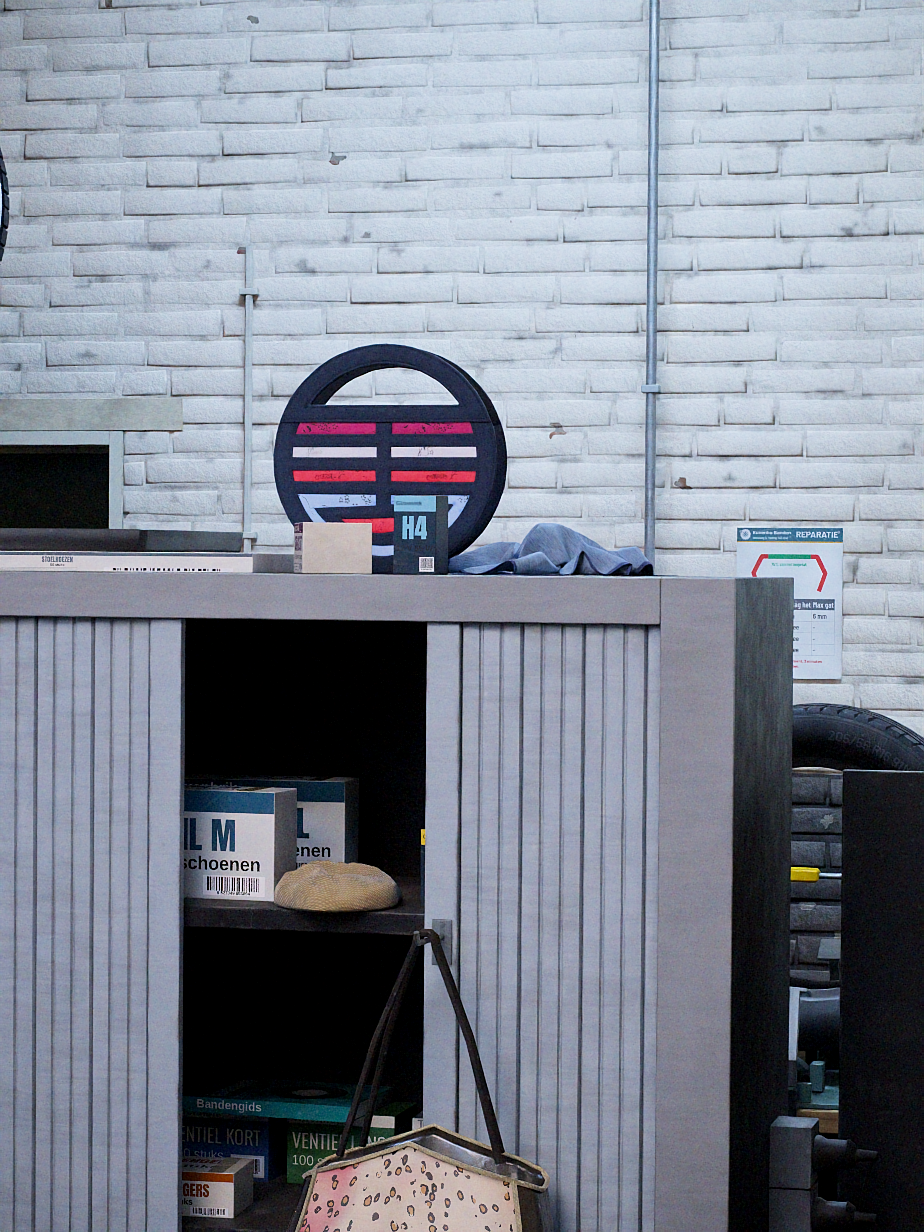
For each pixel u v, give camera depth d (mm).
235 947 3816
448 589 3315
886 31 6178
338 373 3578
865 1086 3622
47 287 6617
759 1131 3448
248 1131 3683
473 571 3446
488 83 6375
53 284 6613
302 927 3395
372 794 3770
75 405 6600
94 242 6587
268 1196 3597
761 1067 3455
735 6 6250
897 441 6185
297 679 3791
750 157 6247
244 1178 3519
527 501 6369
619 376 6320
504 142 6368
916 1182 3609
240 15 6502
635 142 6304
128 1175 3428
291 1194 3610
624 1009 3288
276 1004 3804
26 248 6626
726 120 6259
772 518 6249
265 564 3477
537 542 3445
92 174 6586
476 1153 3299
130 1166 3427
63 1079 3441
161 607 3393
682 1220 3264
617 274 6321
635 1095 3286
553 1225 3310
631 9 6300
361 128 6443
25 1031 3451
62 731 3435
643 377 6309
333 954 3785
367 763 3771
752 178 6252
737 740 3265
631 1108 3287
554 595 3287
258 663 3803
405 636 3757
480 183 6384
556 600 3287
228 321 6517
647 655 3282
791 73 6226
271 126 6493
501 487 3592
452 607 3314
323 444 3584
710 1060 3254
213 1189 3476
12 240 6631
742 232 6253
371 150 6437
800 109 6222
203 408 6534
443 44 6396
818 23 6211
